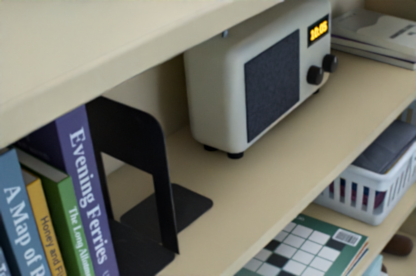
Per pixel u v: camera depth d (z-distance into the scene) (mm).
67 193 452
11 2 417
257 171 748
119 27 351
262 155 778
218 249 629
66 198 453
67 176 449
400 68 975
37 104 288
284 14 782
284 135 817
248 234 646
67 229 466
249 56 705
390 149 1091
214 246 633
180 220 672
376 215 1017
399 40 971
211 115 741
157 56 345
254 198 701
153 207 696
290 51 777
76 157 462
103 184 660
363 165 1059
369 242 1003
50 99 293
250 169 753
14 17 386
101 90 318
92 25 358
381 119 836
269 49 732
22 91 285
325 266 938
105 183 656
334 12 1118
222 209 687
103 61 315
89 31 349
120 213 693
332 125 831
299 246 985
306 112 867
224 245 633
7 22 378
